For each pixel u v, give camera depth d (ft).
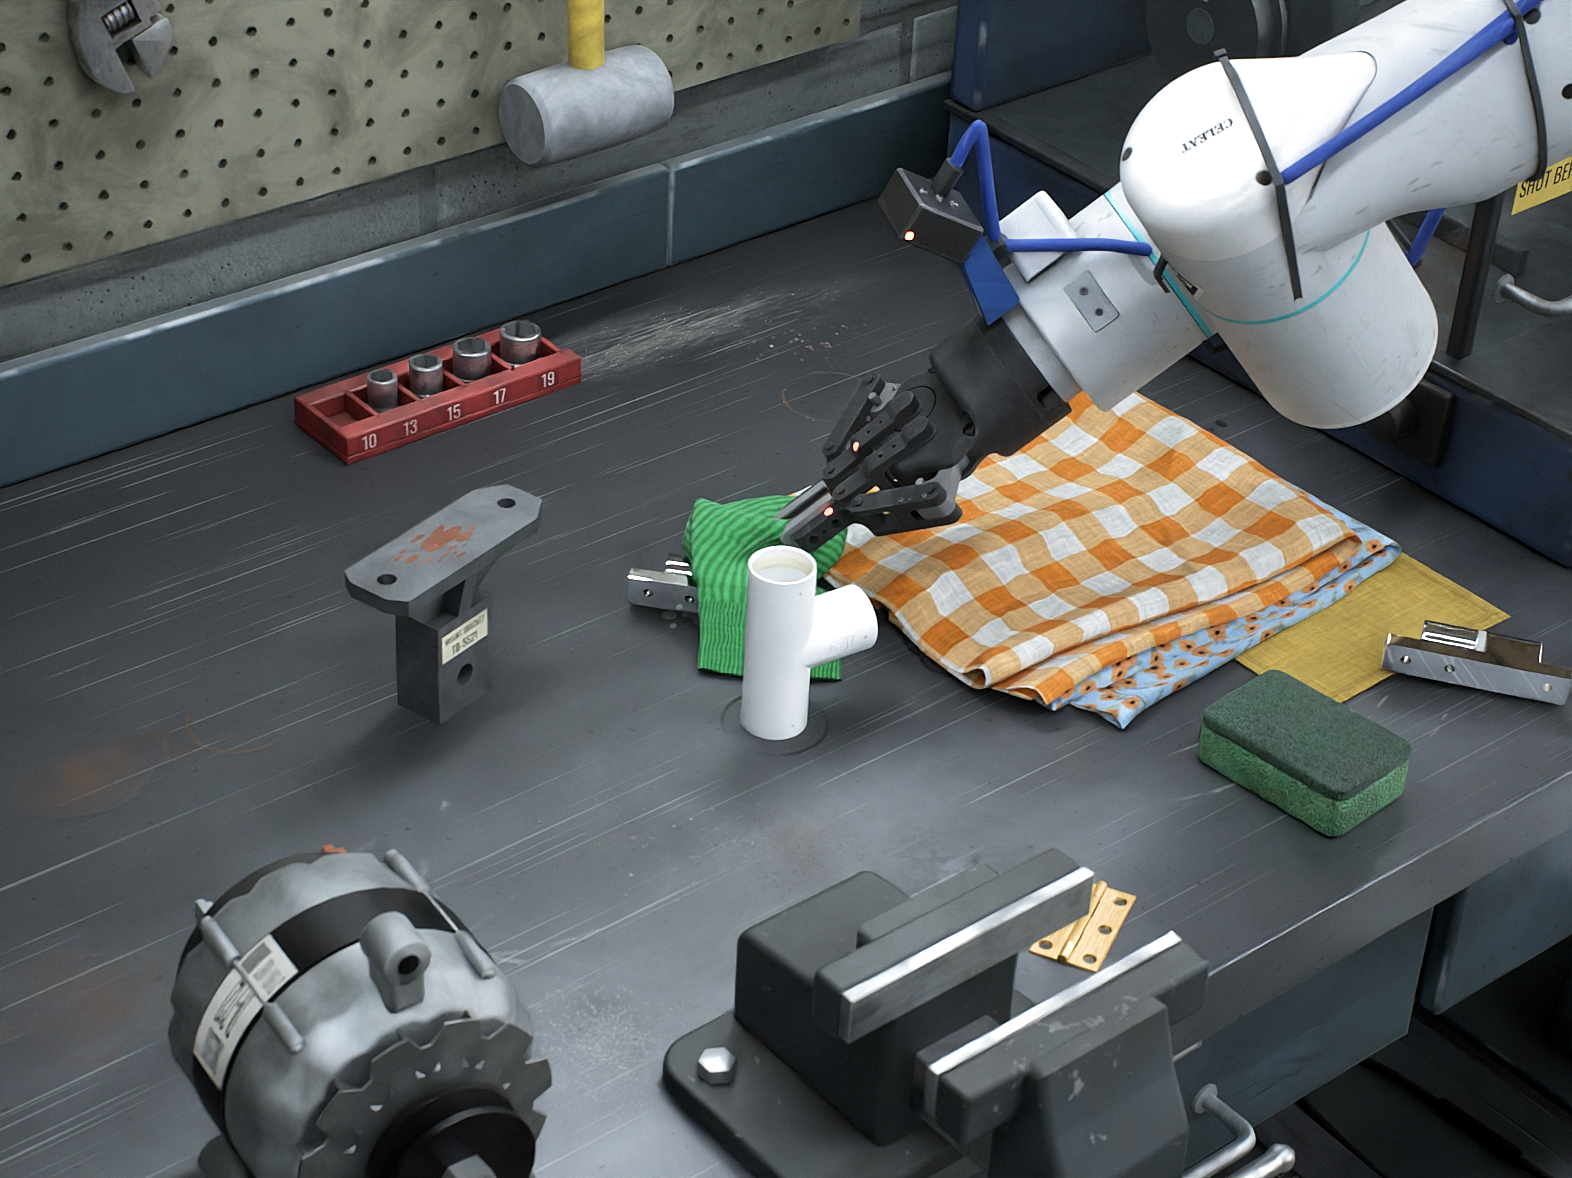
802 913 4.529
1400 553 5.811
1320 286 4.879
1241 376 6.358
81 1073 4.513
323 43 5.812
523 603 5.584
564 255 6.476
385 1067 3.946
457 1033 3.991
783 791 5.153
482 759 5.186
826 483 5.528
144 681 5.326
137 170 5.674
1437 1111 7.797
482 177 6.332
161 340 5.890
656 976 4.746
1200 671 5.459
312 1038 3.967
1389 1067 7.891
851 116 6.854
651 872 4.956
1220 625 5.585
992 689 5.432
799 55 6.777
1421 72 4.682
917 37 6.996
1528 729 5.415
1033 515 5.750
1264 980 4.948
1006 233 5.297
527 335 6.256
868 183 6.997
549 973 4.740
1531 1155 7.699
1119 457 5.971
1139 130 4.843
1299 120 4.699
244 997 4.053
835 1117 4.440
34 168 5.530
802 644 5.176
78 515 5.754
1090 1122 4.086
